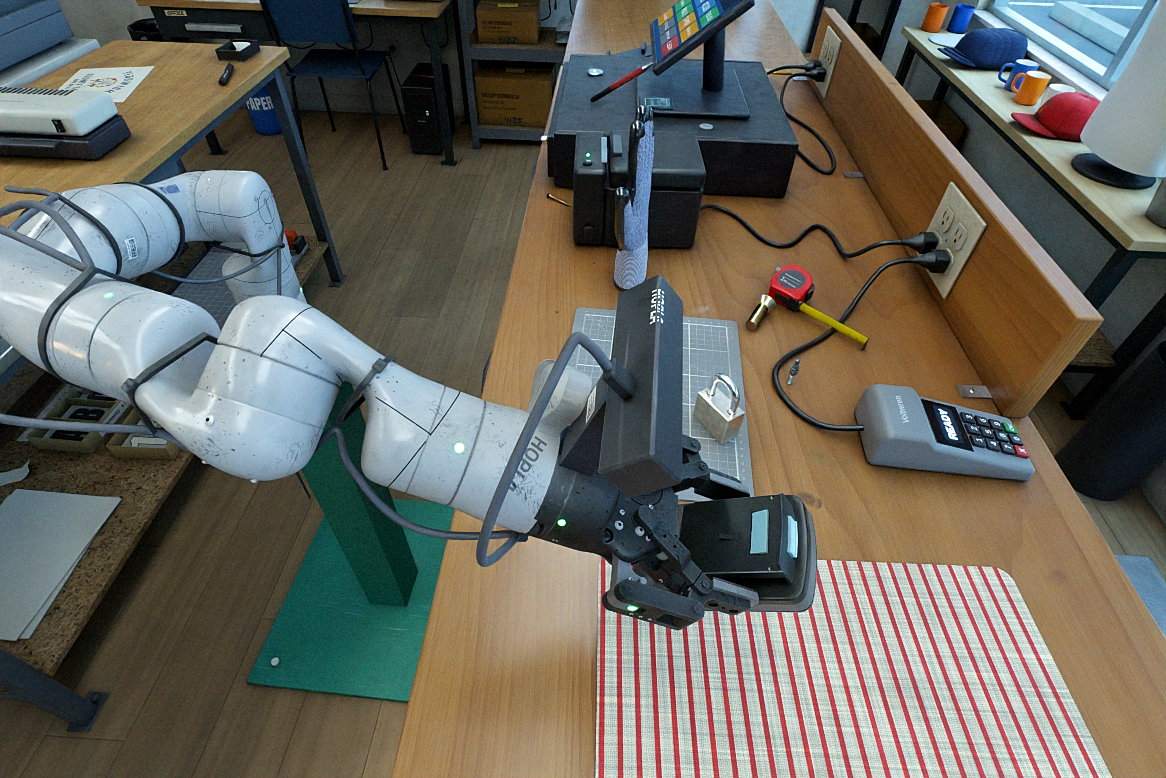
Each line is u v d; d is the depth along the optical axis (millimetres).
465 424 354
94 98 1359
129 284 373
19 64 1795
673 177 862
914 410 645
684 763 455
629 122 1046
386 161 3325
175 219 657
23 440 1665
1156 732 478
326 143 3467
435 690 489
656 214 904
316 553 1651
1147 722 483
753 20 1857
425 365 2197
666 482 271
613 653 511
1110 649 524
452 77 3613
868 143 1122
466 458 350
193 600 1564
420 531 393
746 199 1069
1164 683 505
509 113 3355
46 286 357
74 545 1439
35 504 1515
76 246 366
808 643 520
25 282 359
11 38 1745
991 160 2702
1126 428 1684
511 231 2848
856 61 1198
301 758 1321
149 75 1755
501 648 514
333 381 351
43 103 1329
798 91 1443
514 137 3402
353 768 1310
